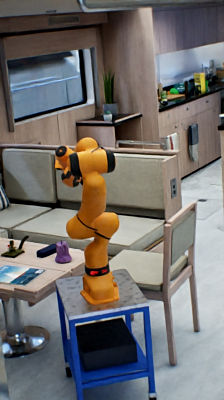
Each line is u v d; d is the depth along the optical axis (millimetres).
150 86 6341
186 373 3269
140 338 3668
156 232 4200
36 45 5552
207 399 3034
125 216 4498
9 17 5169
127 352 2978
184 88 7473
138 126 6480
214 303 4023
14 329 3686
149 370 2941
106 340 3030
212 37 8229
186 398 3057
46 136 5871
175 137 6665
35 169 4928
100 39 6491
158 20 6990
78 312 2816
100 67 6532
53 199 4900
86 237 2898
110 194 4575
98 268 2933
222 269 4539
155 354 3480
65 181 3119
